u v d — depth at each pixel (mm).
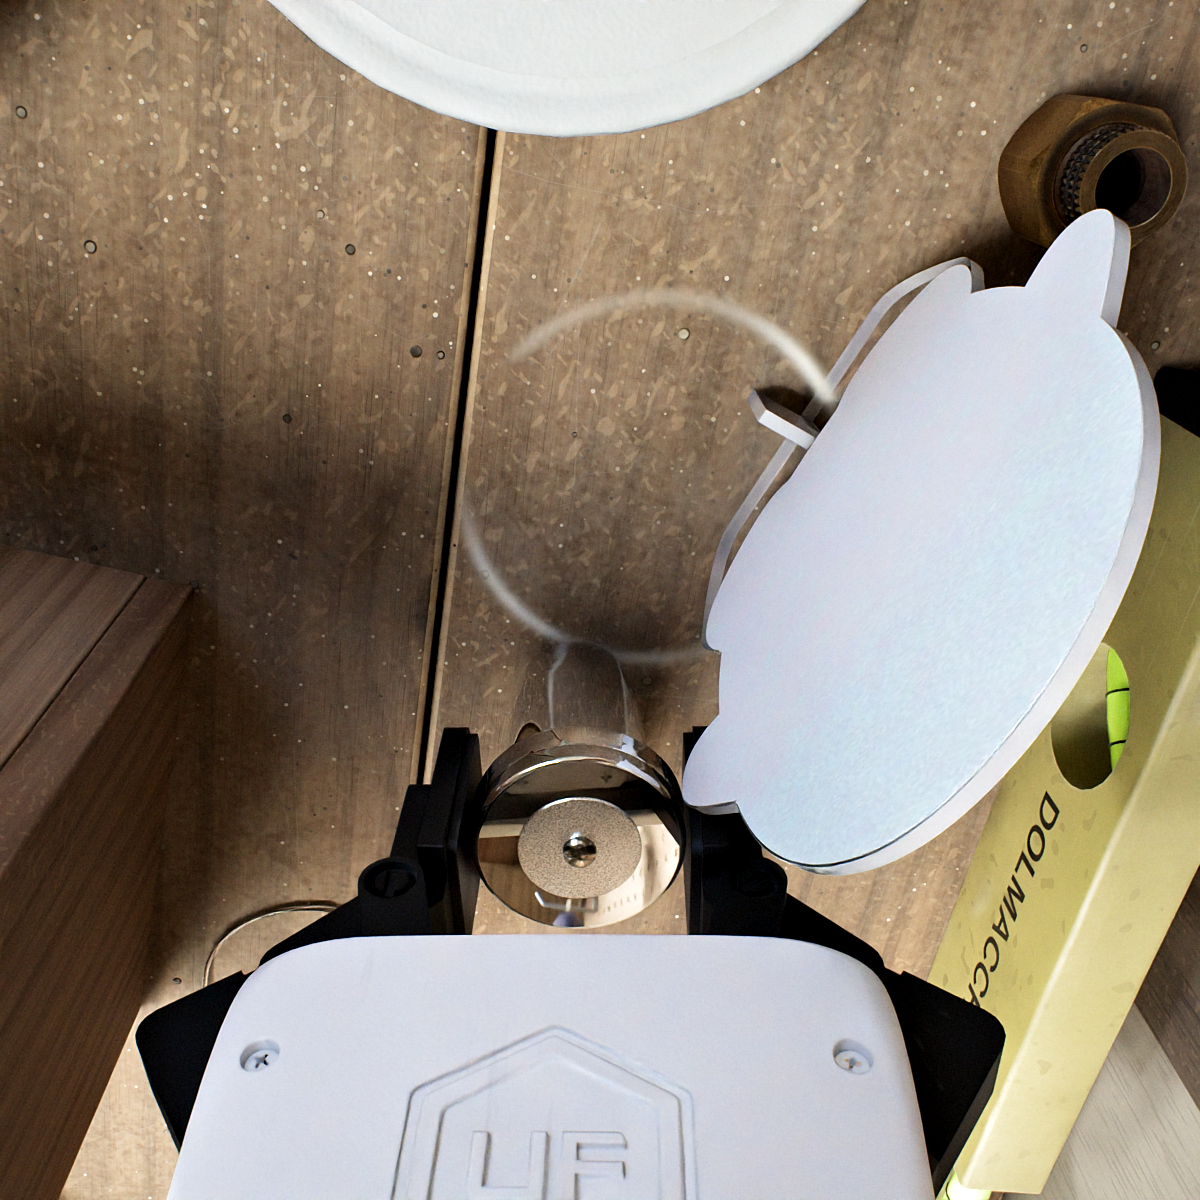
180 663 272
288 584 271
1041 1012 269
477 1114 152
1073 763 276
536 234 238
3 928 181
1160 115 211
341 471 259
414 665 281
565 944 177
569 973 172
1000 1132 286
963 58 226
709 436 258
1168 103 231
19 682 219
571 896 233
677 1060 158
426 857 216
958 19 223
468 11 153
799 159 233
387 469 259
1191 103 231
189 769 292
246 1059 164
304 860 306
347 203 234
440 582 280
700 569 272
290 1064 160
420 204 234
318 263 239
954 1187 311
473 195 234
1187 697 232
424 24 153
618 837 227
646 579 273
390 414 253
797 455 261
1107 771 276
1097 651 272
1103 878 252
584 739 225
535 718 248
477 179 233
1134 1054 324
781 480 263
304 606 273
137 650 239
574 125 159
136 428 253
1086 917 256
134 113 225
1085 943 260
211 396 250
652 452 259
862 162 234
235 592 271
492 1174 145
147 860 287
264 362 247
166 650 253
